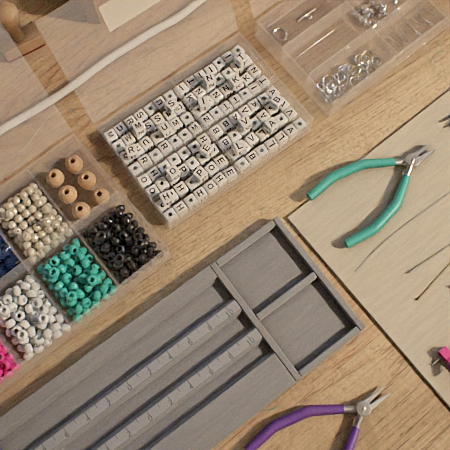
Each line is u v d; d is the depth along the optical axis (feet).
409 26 2.018
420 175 1.876
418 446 1.673
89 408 1.666
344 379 1.721
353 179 1.873
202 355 1.727
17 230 1.793
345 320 1.753
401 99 1.957
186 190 1.835
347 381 1.720
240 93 1.920
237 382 1.684
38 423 1.678
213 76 1.899
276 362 1.699
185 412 1.685
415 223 1.835
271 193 1.871
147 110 1.904
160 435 1.669
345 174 1.850
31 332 1.704
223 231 1.839
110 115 1.943
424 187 1.866
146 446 1.661
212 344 1.735
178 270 1.807
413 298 1.773
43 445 1.640
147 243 1.776
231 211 1.856
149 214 1.854
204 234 1.836
